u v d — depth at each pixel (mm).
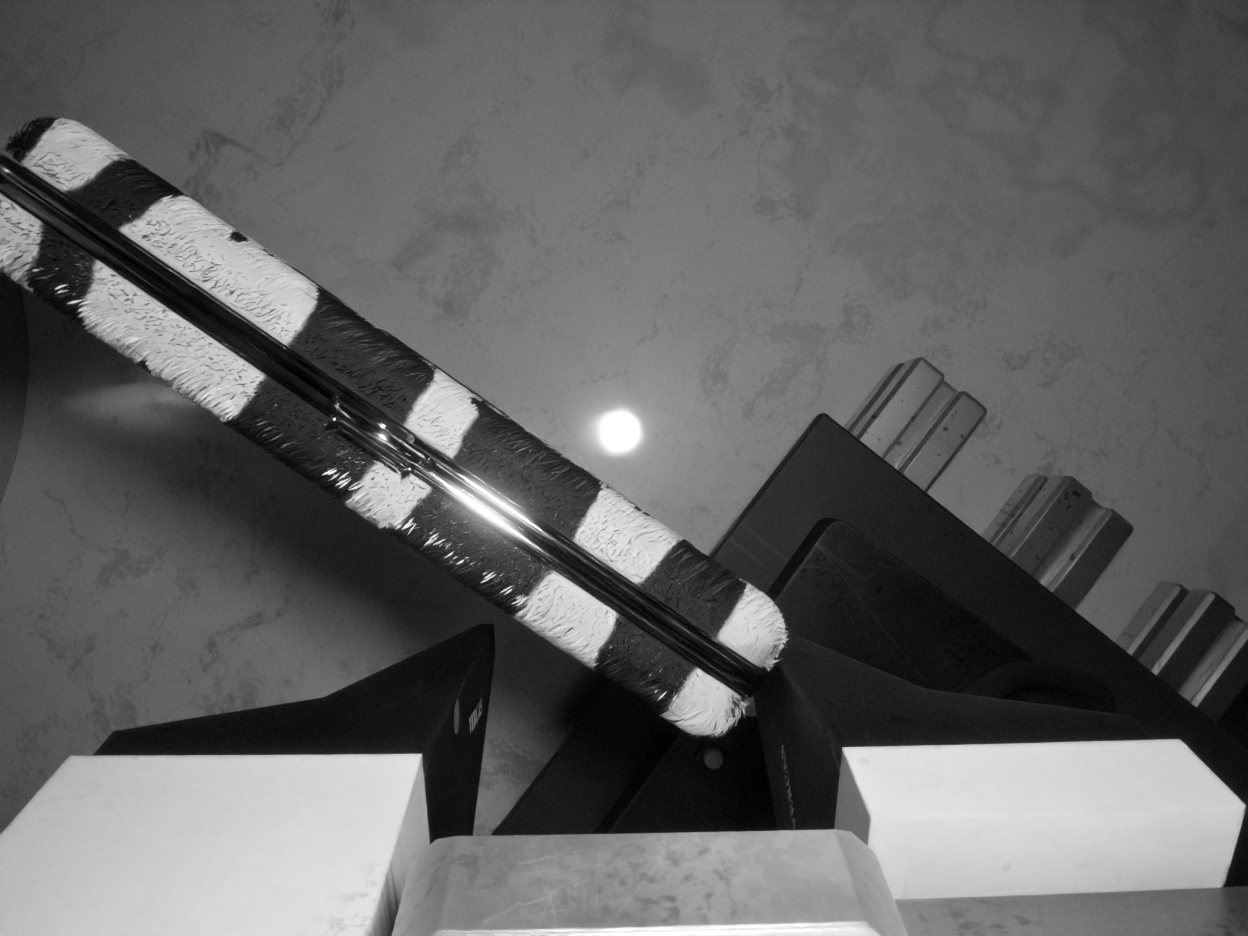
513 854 64
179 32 317
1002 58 325
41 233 115
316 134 319
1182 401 327
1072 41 326
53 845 81
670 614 122
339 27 319
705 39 322
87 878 77
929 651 273
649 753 286
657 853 64
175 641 318
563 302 321
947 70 325
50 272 115
